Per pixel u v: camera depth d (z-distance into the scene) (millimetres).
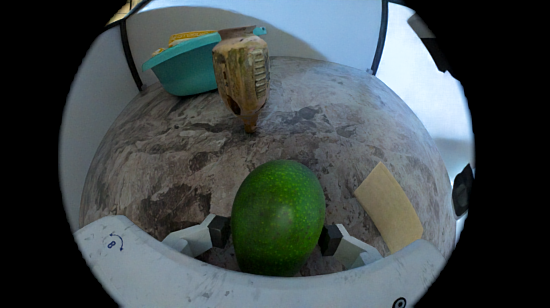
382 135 188
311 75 331
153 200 128
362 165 153
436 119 155
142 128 224
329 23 313
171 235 50
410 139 186
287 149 171
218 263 94
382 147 171
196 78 212
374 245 91
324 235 73
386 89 362
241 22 334
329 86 290
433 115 167
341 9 227
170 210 123
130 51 240
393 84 358
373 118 217
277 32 384
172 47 124
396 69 297
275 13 303
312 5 248
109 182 136
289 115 211
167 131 205
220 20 310
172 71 180
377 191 127
